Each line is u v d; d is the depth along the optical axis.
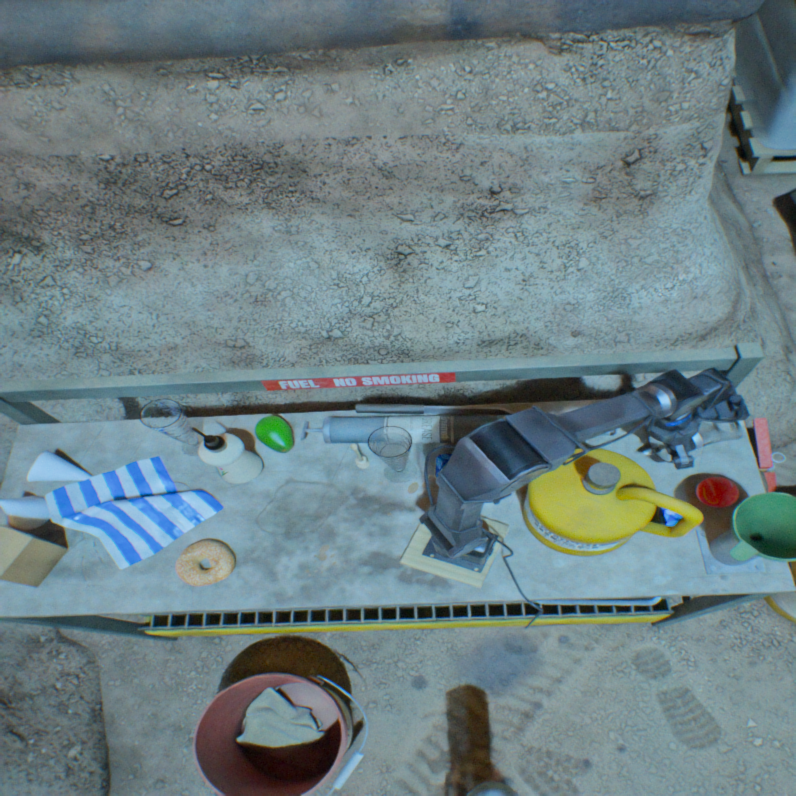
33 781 1.638
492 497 0.824
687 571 1.135
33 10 1.163
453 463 0.834
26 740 1.680
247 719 1.774
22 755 1.652
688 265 1.737
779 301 2.346
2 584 1.191
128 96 1.329
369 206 1.575
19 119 1.369
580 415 0.851
